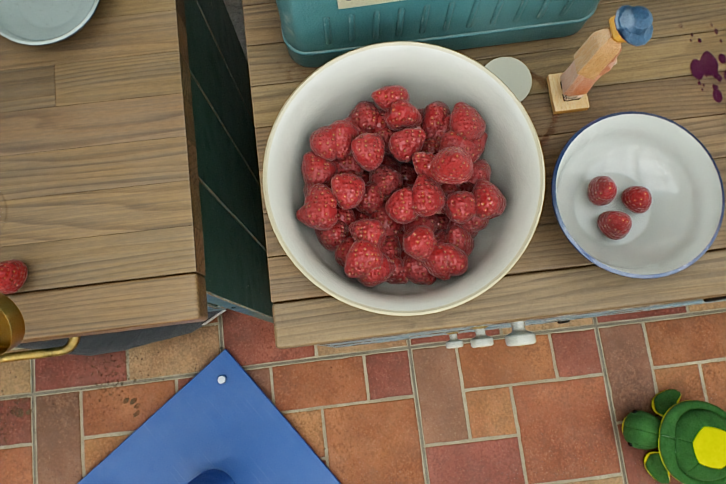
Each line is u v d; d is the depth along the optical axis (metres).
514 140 0.476
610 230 0.516
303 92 0.471
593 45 0.471
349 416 1.381
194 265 0.538
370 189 0.490
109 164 0.556
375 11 0.487
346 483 1.355
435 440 1.370
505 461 1.360
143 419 1.385
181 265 0.538
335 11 0.480
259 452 1.356
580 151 0.523
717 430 1.249
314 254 0.477
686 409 1.296
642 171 0.538
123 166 0.555
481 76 0.472
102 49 0.577
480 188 0.471
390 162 0.513
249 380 1.385
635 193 0.518
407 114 0.481
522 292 0.530
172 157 0.557
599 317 1.417
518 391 1.388
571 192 0.537
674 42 0.572
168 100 0.567
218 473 1.319
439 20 0.512
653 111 0.560
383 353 1.406
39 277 0.537
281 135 0.466
